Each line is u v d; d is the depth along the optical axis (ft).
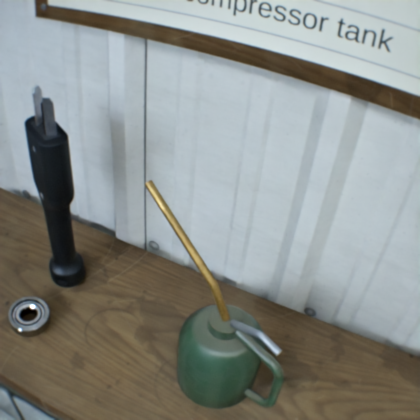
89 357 1.765
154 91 1.740
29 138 1.565
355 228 1.717
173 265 2.132
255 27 1.340
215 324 1.498
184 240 1.469
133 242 2.225
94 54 1.750
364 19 1.190
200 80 1.628
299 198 1.697
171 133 1.822
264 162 1.722
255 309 1.992
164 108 1.767
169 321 1.918
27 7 1.737
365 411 1.669
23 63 1.911
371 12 1.169
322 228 1.738
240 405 1.672
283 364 1.808
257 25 1.333
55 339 1.805
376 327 1.958
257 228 1.919
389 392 1.730
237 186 1.827
